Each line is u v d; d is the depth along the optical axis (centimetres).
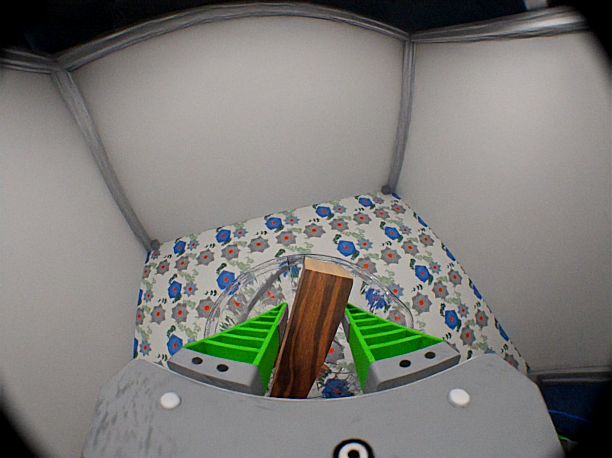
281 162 68.8
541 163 18.6
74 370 13.4
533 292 23.4
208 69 36.7
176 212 66.2
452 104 40.3
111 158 38.8
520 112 19.4
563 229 15.9
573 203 13.3
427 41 32.9
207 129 50.9
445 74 35.8
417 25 75.6
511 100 20.2
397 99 60.7
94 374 17.1
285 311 12.1
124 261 47.7
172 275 59.9
